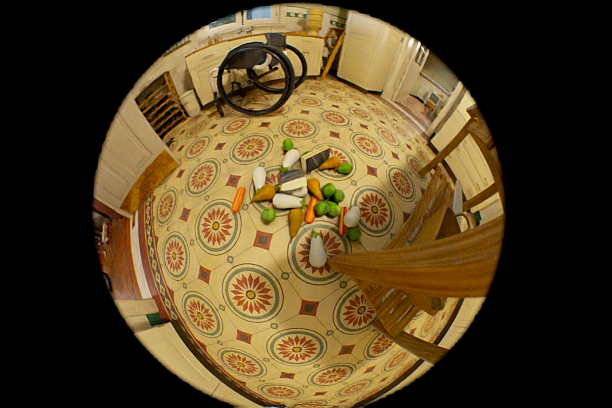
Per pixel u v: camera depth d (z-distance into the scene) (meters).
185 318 0.391
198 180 0.706
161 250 0.524
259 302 0.498
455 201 0.347
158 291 0.411
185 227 0.596
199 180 0.706
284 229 0.625
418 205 0.461
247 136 0.844
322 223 0.641
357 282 0.357
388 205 0.692
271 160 0.763
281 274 0.552
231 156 0.774
